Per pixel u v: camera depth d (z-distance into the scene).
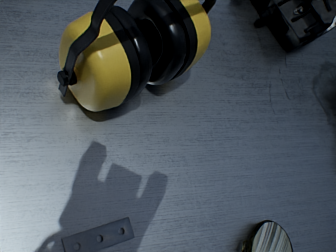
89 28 0.276
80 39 0.281
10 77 0.355
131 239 0.346
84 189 0.346
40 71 0.367
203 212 0.379
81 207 0.340
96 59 0.294
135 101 0.392
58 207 0.333
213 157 0.403
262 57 0.474
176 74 0.371
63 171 0.344
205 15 0.345
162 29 0.329
